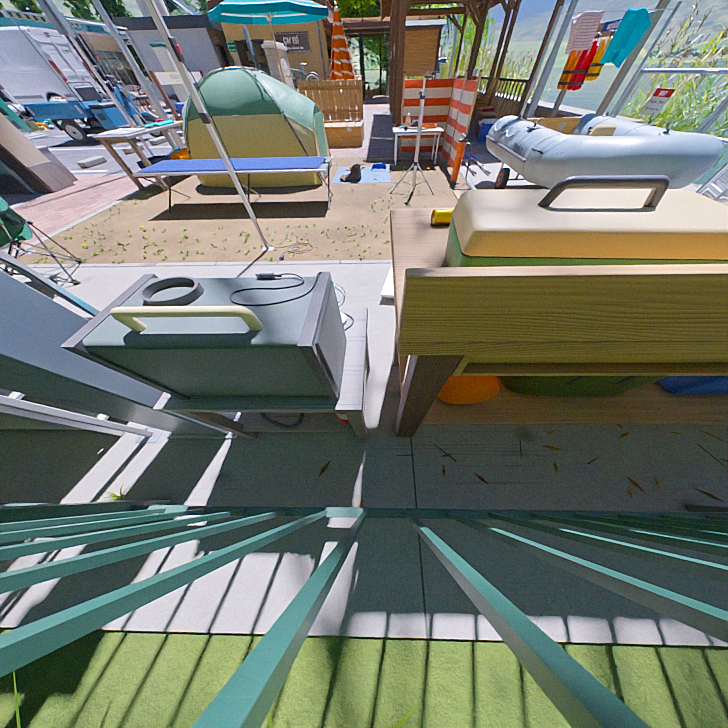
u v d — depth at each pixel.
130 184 3.587
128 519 0.516
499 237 0.289
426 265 0.449
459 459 0.967
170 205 2.796
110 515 0.593
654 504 0.855
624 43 2.404
